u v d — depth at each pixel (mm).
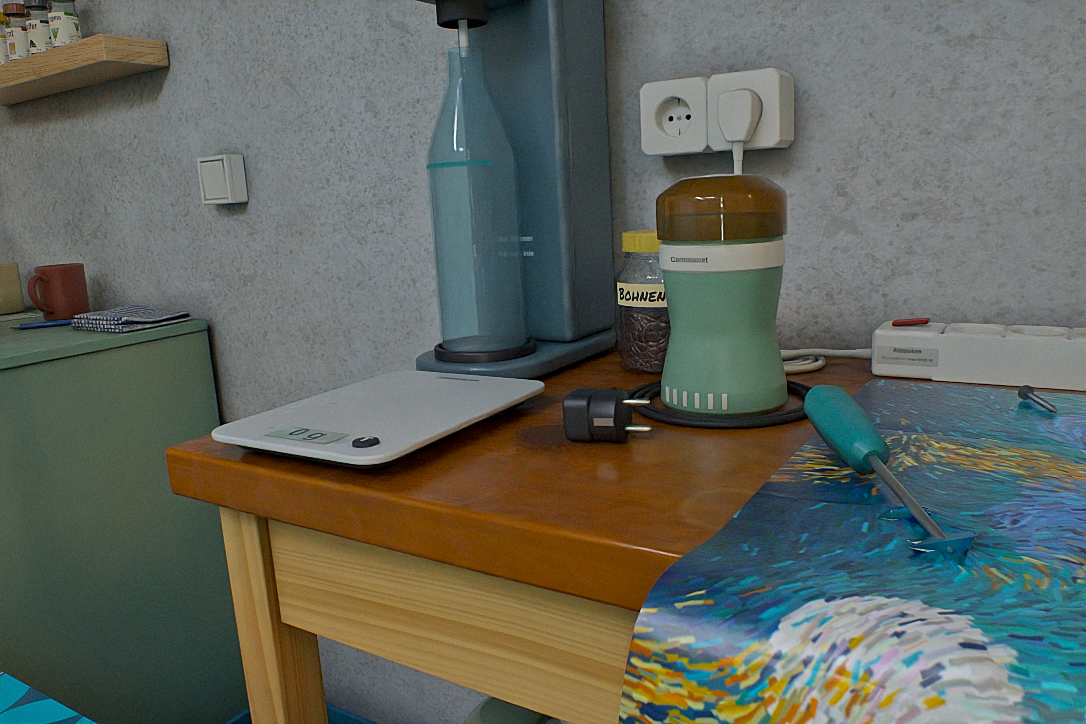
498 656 530
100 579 1230
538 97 794
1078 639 300
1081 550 370
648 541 412
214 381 1407
